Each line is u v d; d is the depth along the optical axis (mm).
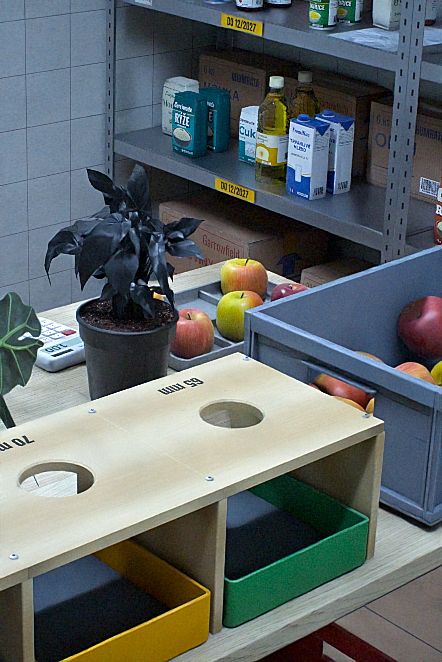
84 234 1794
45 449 1413
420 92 3877
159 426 1467
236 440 1445
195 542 1402
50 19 3988
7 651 1270
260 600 1441
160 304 1875
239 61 4128
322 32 3495
